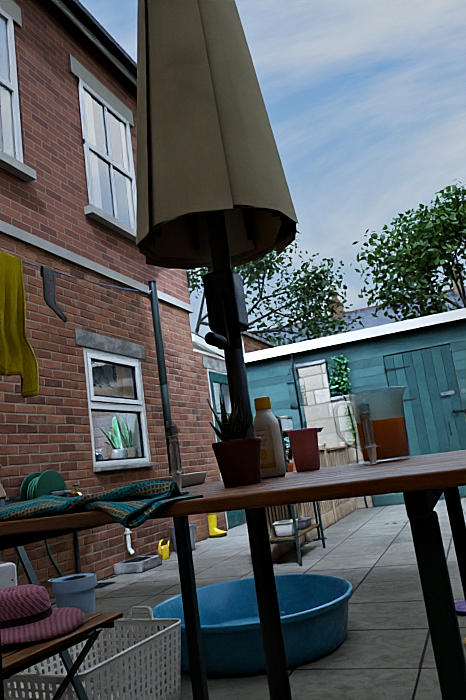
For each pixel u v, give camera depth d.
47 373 4.766
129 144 6.866
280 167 1.169
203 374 7.616
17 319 2.473
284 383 8.426
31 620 1.285
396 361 7.883
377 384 7.937
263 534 1.079
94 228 5.856
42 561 4.306
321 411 8.120
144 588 4.239
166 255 1.280
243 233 1.324
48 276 2.704
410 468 0.775
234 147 1.093
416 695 1.836
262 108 1.193
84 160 5.930
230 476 0.974
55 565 4.399
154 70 1.172
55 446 4.686
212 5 1.195
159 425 6.294
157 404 6.343
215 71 1.138
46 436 4.609
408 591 3.126
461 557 1.248
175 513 0.731
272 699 1.032
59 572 4.417
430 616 0.656
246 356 8.506
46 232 5.119
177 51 1.149
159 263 1.285
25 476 4.314
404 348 7.866
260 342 10.077
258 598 1.065
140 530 5.566
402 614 2.724
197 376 7.432
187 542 1.494
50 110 5.544
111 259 6.042
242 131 1.113
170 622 2.174
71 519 0.786
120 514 0.722
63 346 5.029
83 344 5.291
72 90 5.982
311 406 8.182
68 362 5.052
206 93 1.116
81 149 5.920
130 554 5.342
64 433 4.822
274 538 4.427
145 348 6.338
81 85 6.108
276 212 1.106
